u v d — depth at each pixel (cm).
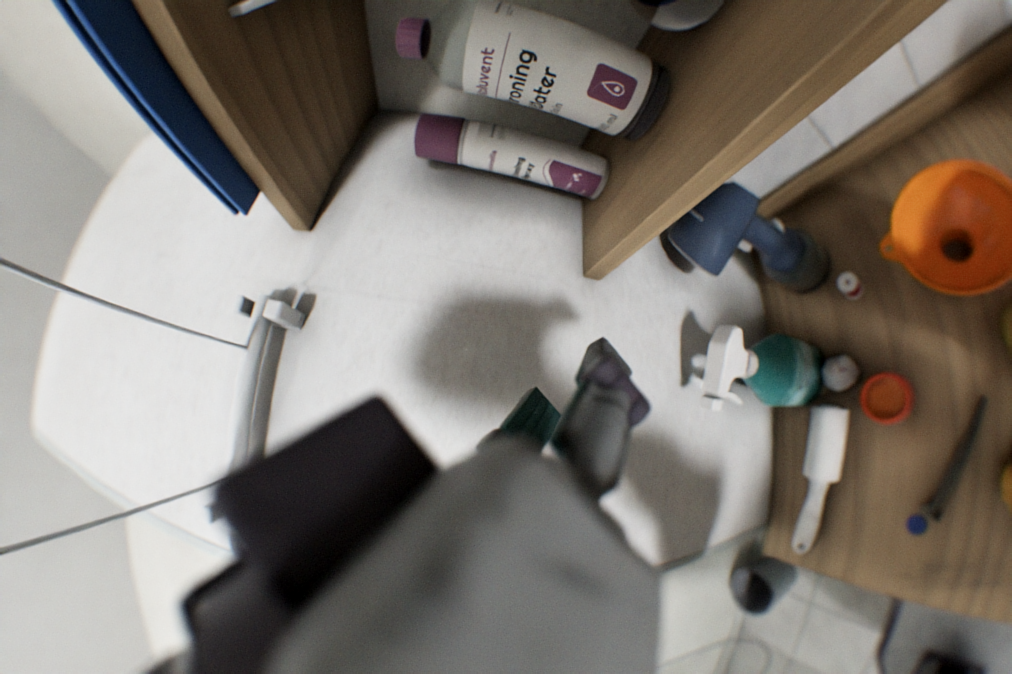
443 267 24.5
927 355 11.4
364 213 23.8
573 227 29.3
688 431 27.3
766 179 28.8
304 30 10.0
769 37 5.7
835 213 23.3
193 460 14.3
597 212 25.6
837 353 23.6
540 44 11.9
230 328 18.0
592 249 26.0
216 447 15.4
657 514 24.1
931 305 11.1
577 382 9.8
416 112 28.7
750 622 60.4
